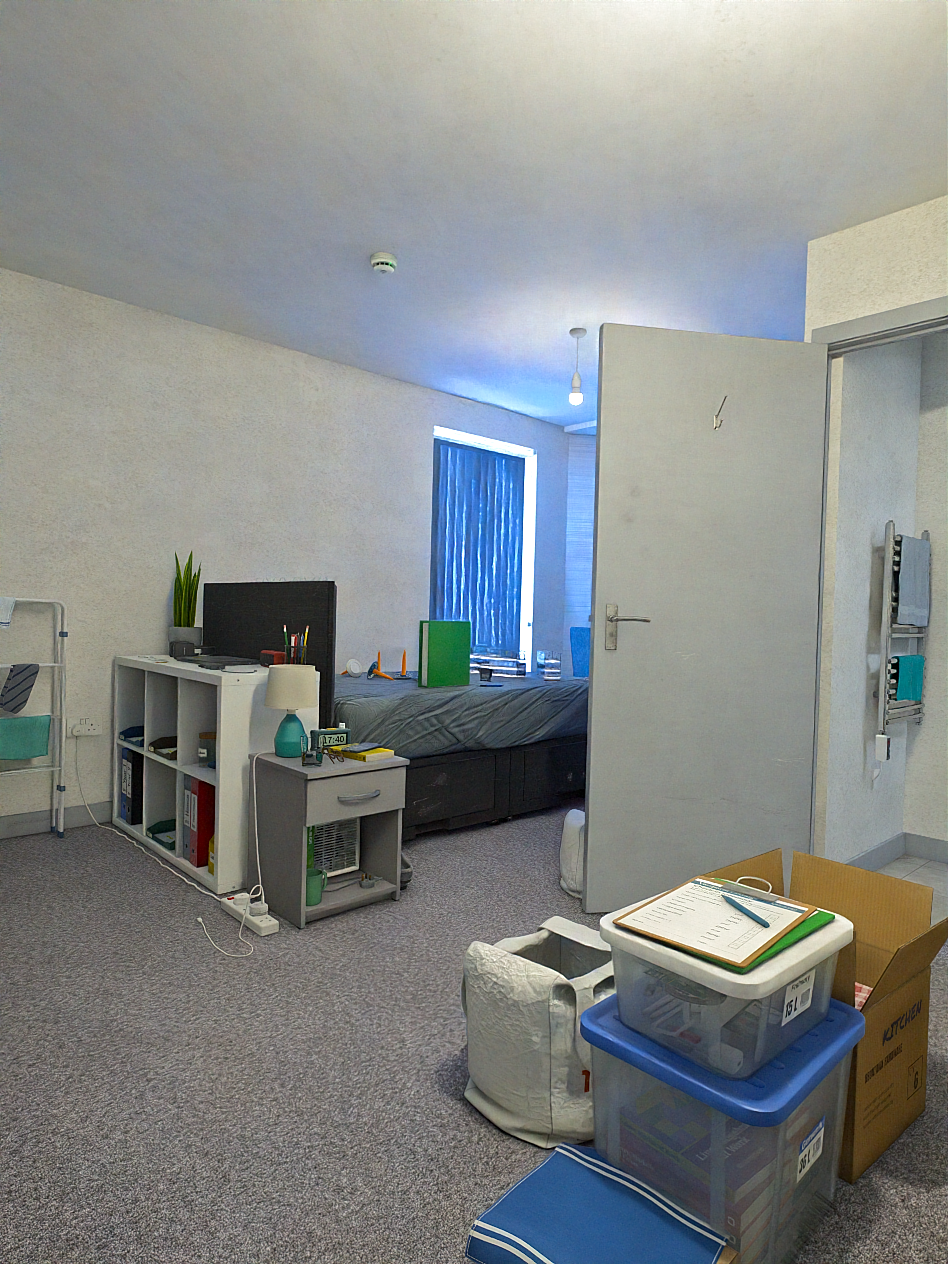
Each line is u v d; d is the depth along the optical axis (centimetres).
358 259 299.2
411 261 299.7
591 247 284.2
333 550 428.3
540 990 143.8
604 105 204.7
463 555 504.1
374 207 260.0
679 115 208.0
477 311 347.9
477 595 514.1
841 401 276.4
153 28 181.6
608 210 257.9
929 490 328.9
